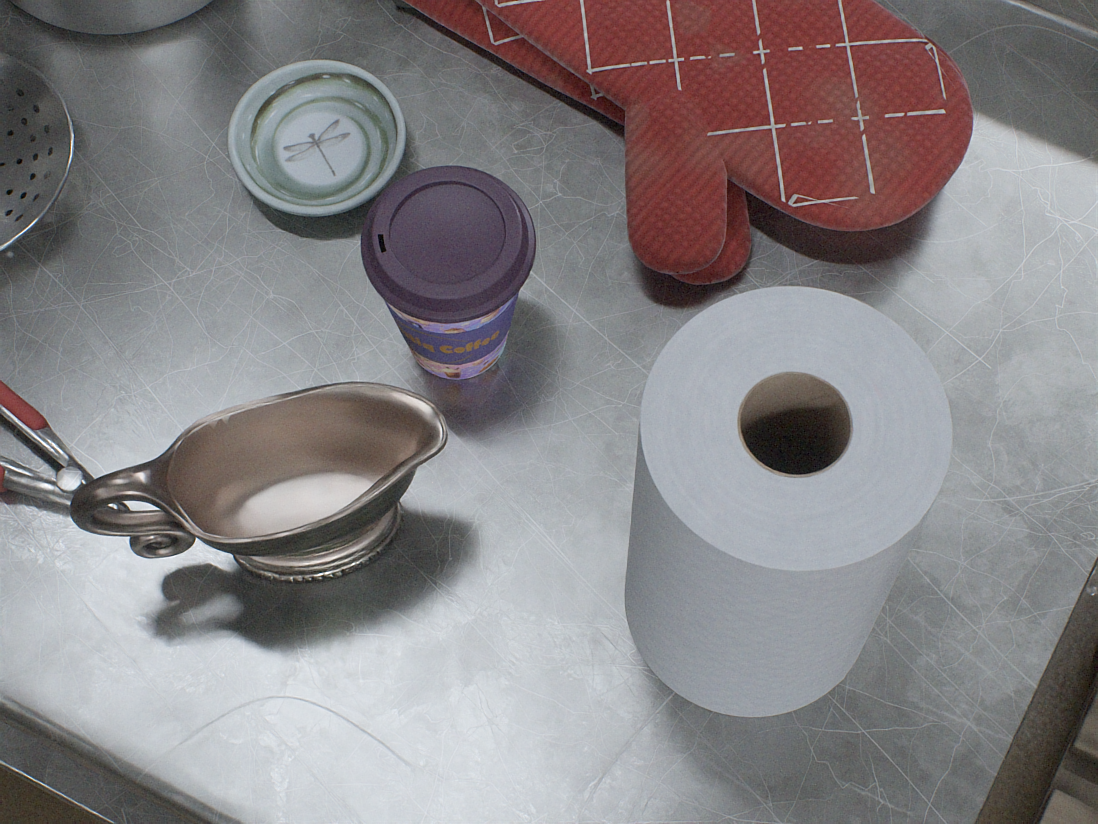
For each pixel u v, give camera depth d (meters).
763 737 0.994
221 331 1.081
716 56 1.089
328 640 1.015
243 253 1.098
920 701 1.000
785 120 1.075
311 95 1.123
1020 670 1.006
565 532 1.036
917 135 1.068
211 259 1.097
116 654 1.014
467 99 1.134
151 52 1.147
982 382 1.065
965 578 1.024
